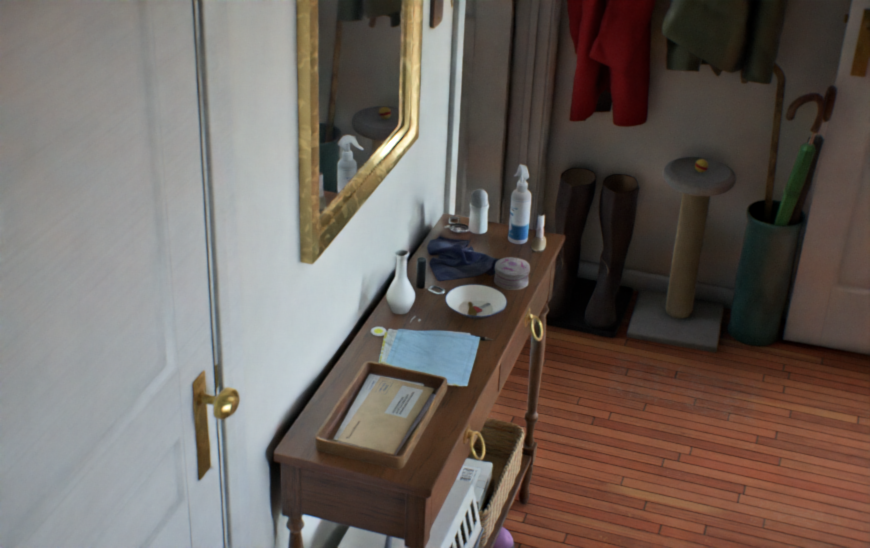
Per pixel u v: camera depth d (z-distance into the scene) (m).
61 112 1.601
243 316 2.247
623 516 3.548
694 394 4.031
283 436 2.551
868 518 3.573
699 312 4.387
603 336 4.287
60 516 1.785
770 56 3.843
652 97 4.195
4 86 1.480
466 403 2.604
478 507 3.134
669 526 3.521
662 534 3.492
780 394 4.045
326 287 2.619
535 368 3.345
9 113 1.499
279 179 2.280
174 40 1.827
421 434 2.502
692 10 3.795
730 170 4.123
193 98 1.915
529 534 3.476
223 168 2.017
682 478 3.690
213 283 2.101
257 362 2.349
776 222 4.048
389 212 2.916
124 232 1.807
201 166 1.985
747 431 3.883
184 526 2.188
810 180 3.981
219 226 2.054
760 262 4.114
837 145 3.925
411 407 2.566
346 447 2.433
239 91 2.057
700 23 3.809
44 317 1.655
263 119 2.165
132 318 1.878
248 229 2.195
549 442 3.809
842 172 3.961
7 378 1.602
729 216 4.308
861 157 3.924
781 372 4.146
